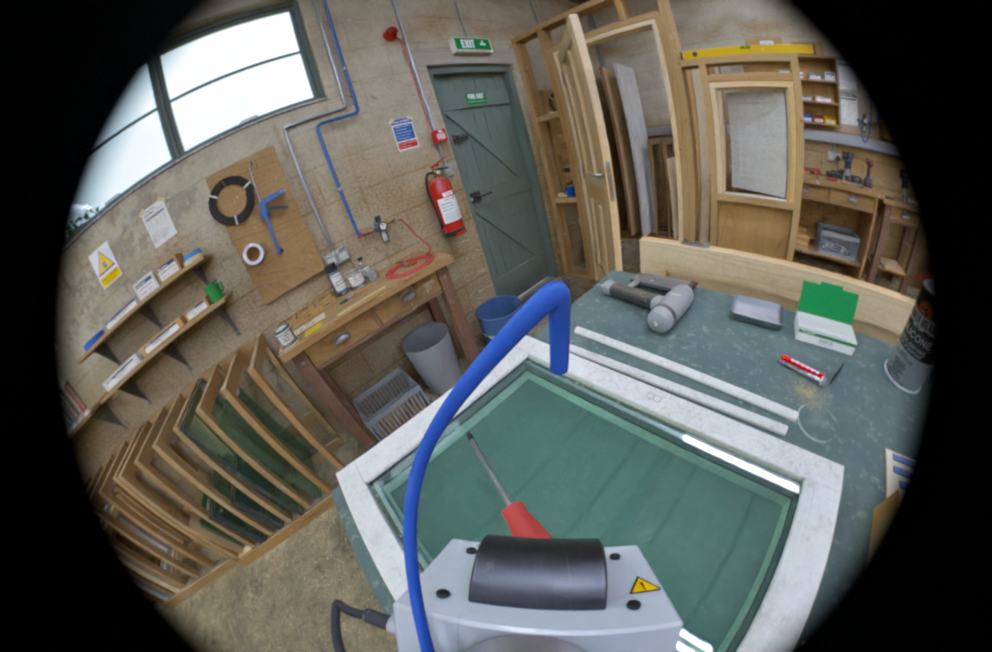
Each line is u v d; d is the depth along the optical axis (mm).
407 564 78
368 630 719
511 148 2166
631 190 2914
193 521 786
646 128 2577
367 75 1214
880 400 215
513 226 2426
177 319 869
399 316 1454
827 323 374
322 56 1007
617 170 3078
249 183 1015
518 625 71
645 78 2253
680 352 500
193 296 994
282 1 705
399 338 1907
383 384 1825
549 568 93
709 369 442
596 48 2268
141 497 561
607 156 1348
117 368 711
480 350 2179
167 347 887
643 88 2351
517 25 1647
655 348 531
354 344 1329
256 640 591
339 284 1431
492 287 2319
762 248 1369
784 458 224
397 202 1629
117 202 558
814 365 342
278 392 1433
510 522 196
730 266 728
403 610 77
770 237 1290
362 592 869
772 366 387
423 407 1792
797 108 719
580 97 1416
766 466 236
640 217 3188
